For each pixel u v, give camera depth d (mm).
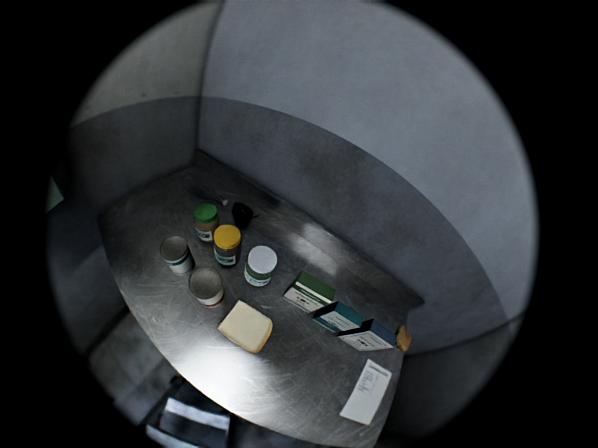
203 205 407
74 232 199
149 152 436
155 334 228
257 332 305
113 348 391
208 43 254
